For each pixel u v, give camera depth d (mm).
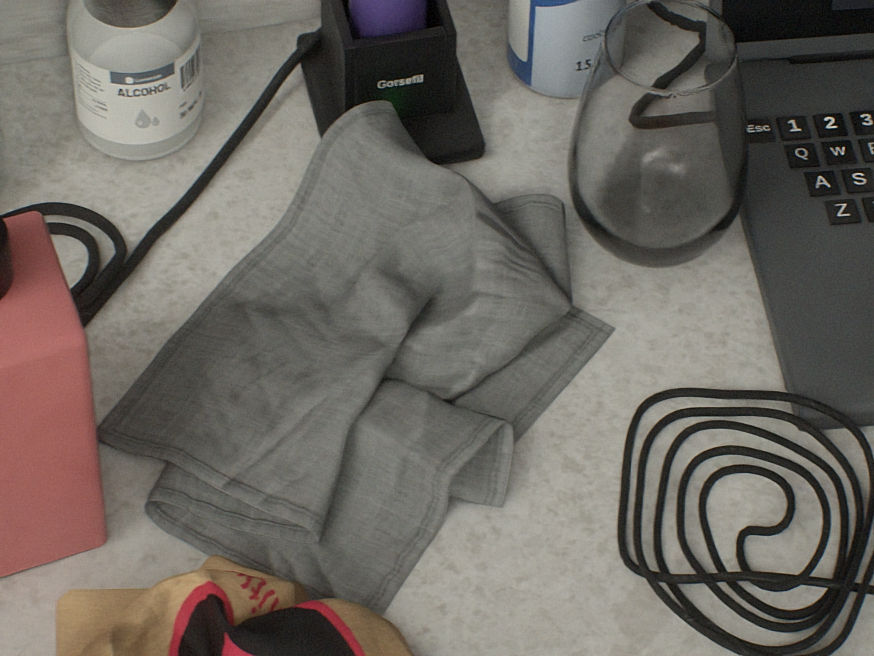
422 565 1146
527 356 1226
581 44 1318
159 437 1179
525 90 1349
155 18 1259
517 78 1351
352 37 1304
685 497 1167
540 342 1232
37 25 1341
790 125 1310
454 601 1133
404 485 1162
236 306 1241
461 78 1334
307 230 1272
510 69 1356
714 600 1137
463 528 1160
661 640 1122
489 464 1168
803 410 1189
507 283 1204
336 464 1154
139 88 1272
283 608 1077
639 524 1151
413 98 1303
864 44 1340
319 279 1256
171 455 1167
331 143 1269
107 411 1200
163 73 1271
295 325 1221
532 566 1147
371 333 1214
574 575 1144
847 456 1192
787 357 1210
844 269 1247
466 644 1119
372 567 1143
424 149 1299
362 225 1263
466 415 1165
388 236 1259
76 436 1093
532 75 1339
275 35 1373
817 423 1192
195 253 1268
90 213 1276
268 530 1154
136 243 1271
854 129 1309
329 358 1200
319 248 1266
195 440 1174
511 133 1328
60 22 1343
